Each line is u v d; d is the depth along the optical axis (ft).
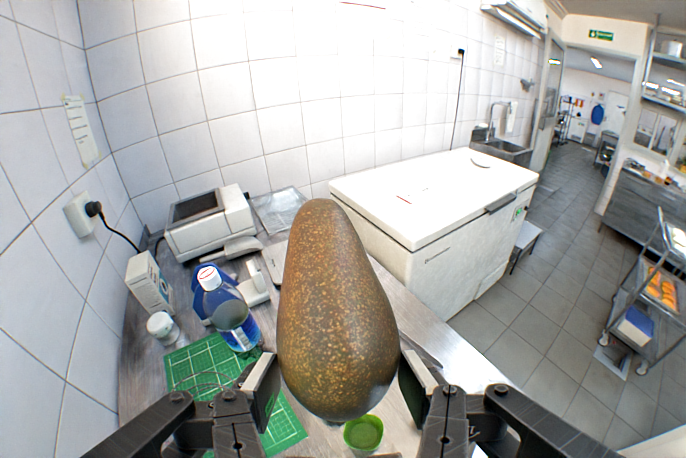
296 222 0.396
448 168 4.101
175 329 1.528
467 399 0.244
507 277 5.554
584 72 16.933
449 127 5.125
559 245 6.400
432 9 3.402
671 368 2.409
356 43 3.151
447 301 3.983
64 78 1.065
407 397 0.322
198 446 0.189
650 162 5.246
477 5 3.791
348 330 0.300
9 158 0.563
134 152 2.285
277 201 3.286
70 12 0.957
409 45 3.599
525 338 4.115
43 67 0.773
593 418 2.434
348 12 2.821
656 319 3.085
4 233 0.510
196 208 2.628
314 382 0.282
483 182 3.601
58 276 0.880
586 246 6.235
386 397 1.238
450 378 1.294
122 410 0.900
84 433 0.571
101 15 1.269
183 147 2.635
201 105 2.522
